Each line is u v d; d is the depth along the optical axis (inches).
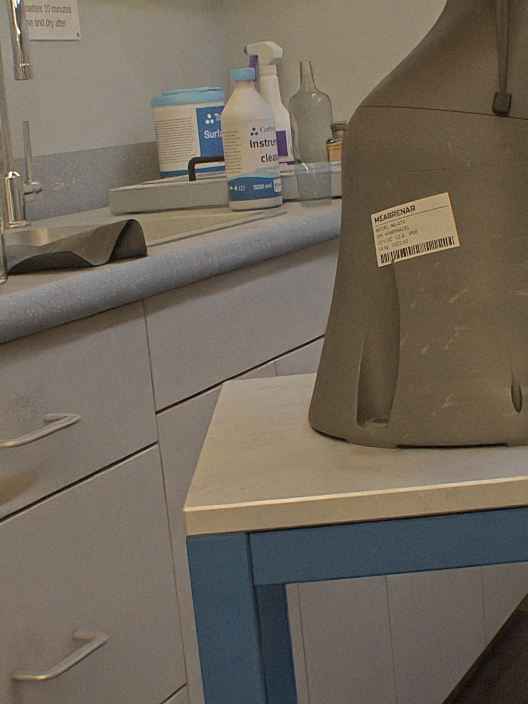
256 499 31.91
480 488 31.52
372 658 81.28
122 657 57.02
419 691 88.24
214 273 63.59
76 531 54.39
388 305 36.15
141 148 107.38
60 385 53.77
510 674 107.41
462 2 37.45
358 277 36.76
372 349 36.44
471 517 31.68
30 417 51.94
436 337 35.03
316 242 73.96
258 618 32.86
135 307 58.92
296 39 119.88
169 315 61.46
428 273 35.25
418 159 35.26
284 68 120.70
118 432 57.40
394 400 35.40
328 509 31.67
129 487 58.01
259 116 81.11
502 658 110.73
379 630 82.38
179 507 61.68
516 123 34.81
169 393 61.24
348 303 37.09
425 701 89.20
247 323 68.21
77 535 54.44
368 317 36.35
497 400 34.44
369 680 80.78
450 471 32.59
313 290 75.36
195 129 102.88
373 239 36.31
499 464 32.75
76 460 54.58
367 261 36.47
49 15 97.86
